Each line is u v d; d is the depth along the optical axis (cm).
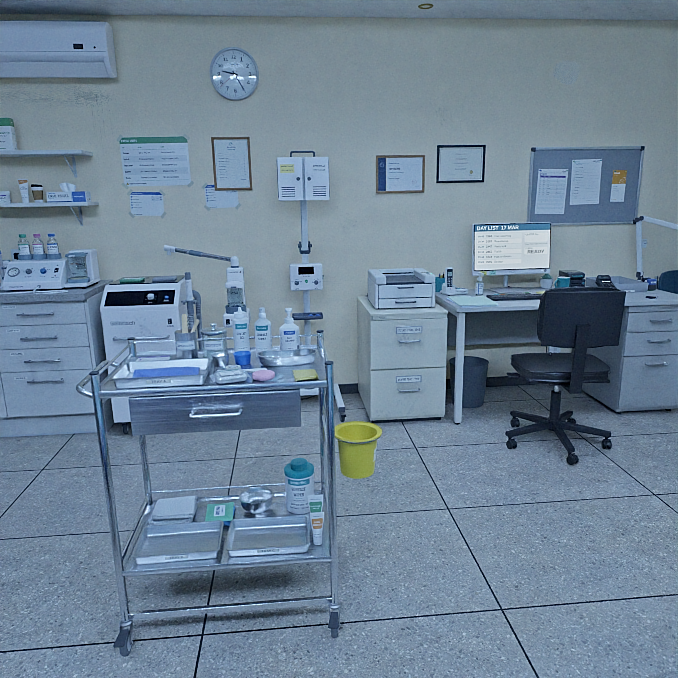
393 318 340.6
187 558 181.4
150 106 357.6
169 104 358.4
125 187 367.5
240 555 183.1
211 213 376.7
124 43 347.8
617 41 375.0
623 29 373.5
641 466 297.2
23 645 184.6
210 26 350.0
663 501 263.4
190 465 307.7
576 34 371.5
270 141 369.4
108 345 332.9
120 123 358.3
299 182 344.8
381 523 249.8
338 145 374.0
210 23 349.6
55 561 227.6
